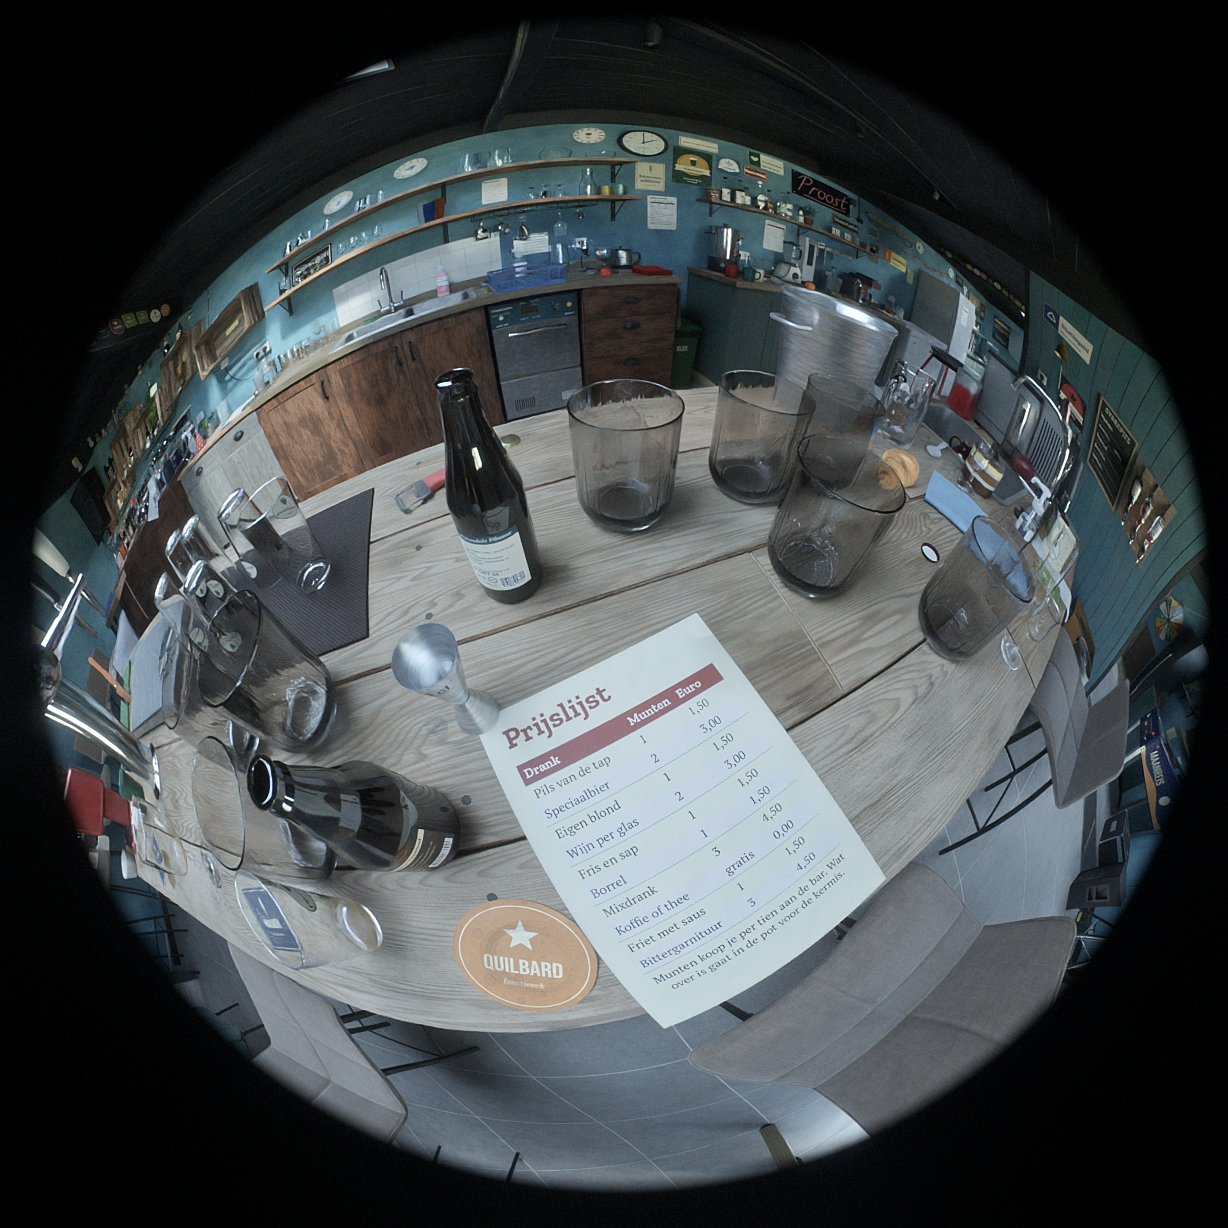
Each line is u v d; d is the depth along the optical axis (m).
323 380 1.313
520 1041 0.544
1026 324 0.497
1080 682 0.456
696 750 0.281
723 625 0.343
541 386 1.962
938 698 0.292
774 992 0.671
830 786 0.259
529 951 0.189
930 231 1.133
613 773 0.271
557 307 1.605
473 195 1.108
